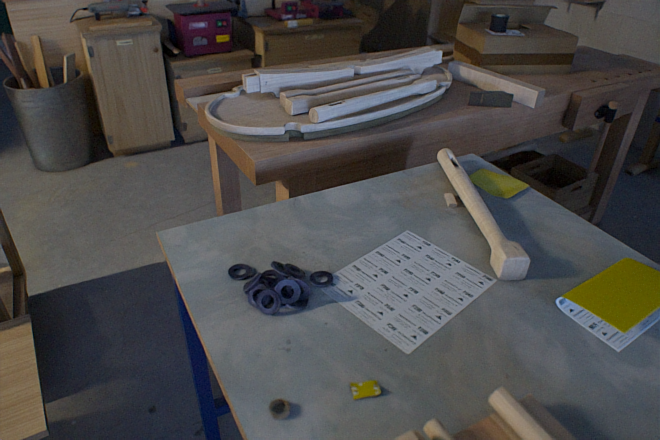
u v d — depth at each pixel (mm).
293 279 872
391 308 886
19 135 3517
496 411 711
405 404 718
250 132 1423
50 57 3132
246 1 3577
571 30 3921
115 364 1832
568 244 1070
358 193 1225
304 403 714
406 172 1327
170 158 3265
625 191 3092
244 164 1430
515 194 1247
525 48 2072
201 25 3108
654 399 730
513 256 935
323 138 1494
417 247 1043
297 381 747
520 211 1179
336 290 922
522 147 2842
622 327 805
